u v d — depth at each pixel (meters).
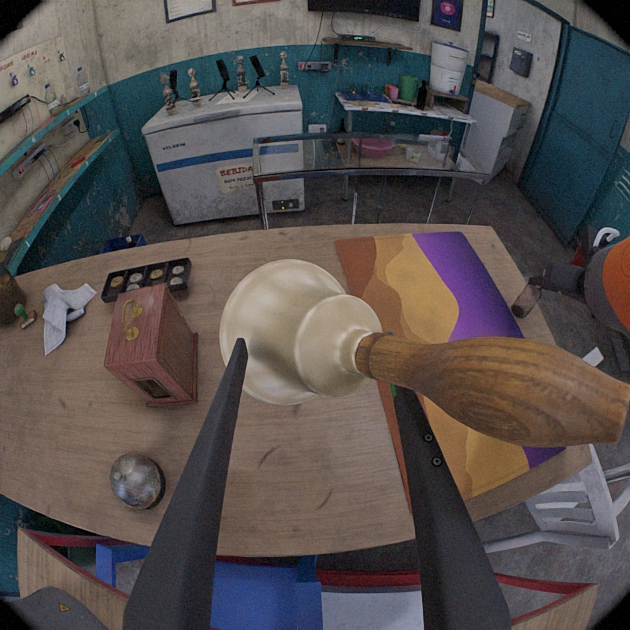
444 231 0.671
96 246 1.663
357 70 1.669
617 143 1.079
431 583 0.056
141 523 0.332
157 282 0.543
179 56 1.405
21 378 0.448
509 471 0.369
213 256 0.622
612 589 0.485
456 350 0.073
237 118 1.457
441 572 0.054
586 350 1.471
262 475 0.388
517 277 0.594
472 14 1.139
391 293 0.561
